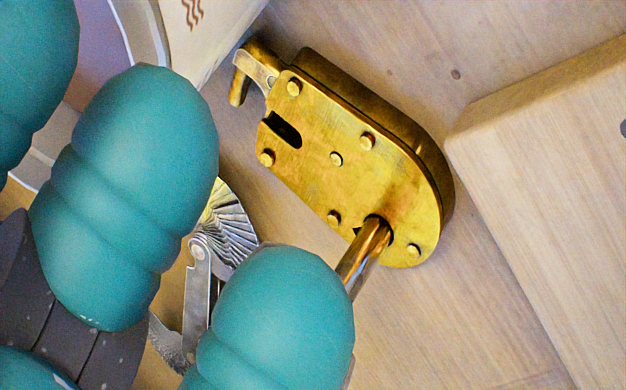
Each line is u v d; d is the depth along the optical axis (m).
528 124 0.312
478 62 0.335
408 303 0.405
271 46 0.376
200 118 0.105
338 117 0.359
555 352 0.379
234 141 0.410
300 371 0.106
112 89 0.104
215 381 0.107
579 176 0.311
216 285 0.443
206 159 0.105
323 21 0.359
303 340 0.106
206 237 0.423
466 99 0.345
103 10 0.328
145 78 0.105
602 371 0.344
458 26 0.332
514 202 0.329
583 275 0.329
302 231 0.416
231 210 0.414
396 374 0.430
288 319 0.106
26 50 0.089
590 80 0.295
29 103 0.091
